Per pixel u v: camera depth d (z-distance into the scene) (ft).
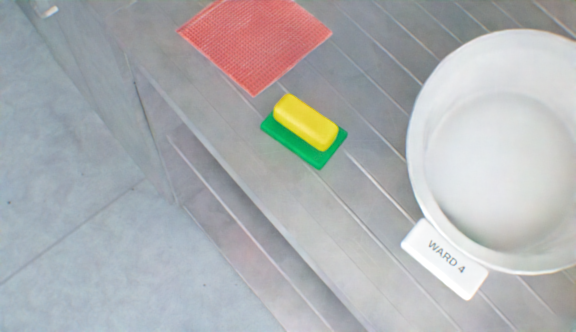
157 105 3.287
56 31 3.998
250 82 2.346
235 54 2.400
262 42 2.434
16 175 5.258
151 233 5.103
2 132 5.439
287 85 2.383
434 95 2.133
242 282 4.965
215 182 3.508
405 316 2.006
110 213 5.158
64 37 3.837
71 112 5.574
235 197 3.474
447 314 2.012
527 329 2.005
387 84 2.414
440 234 1.859
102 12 2.477
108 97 3.809
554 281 2.087
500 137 2.320
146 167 4.428
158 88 2.380
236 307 4.870
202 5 2.535
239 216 3.425
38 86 5.681
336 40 2.496
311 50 2.443
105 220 5.127
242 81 2.344
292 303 4.457
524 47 2.262
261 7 2.515
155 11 2.513
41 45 5.896
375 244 2.114
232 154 2.218
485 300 2.044
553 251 1.912
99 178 5.296
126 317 4.775
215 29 2.450
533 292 2.062
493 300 2.045
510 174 2.250
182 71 2.385
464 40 2.543
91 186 5.257
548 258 1.878
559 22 2.618
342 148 2.271
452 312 2.020
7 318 4.697
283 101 2.183
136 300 4.842
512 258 1.876
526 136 2.330
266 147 2.257
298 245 2.094
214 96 2.342
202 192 4.807
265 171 2.195
